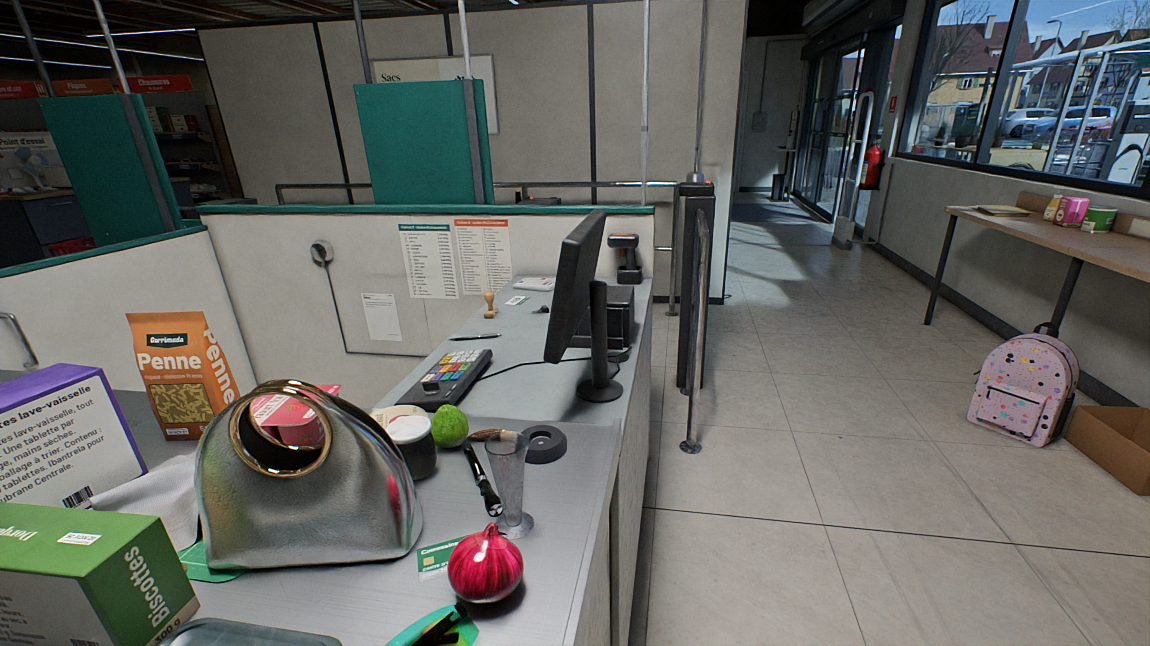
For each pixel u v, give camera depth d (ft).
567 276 2.679
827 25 25.088
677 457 7.159
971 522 5.886
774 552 5.551
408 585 1.906
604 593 3.027
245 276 7.016
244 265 6.949
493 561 1.743
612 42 11.118
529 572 1.948
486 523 2.194
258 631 1.705
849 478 6.654
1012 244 10.495
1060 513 5.983
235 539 1.904
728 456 7.151
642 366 4.846
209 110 23.597
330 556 1.960
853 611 4.866
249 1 33.861
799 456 7.111
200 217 7.262
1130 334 7.692
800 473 6.771
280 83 12.708
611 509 3.127
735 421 7.974
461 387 3.412
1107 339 8.096
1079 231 8.063
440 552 2.046
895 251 16.117
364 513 1.921
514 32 11.368
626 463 3.485
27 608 1.562
